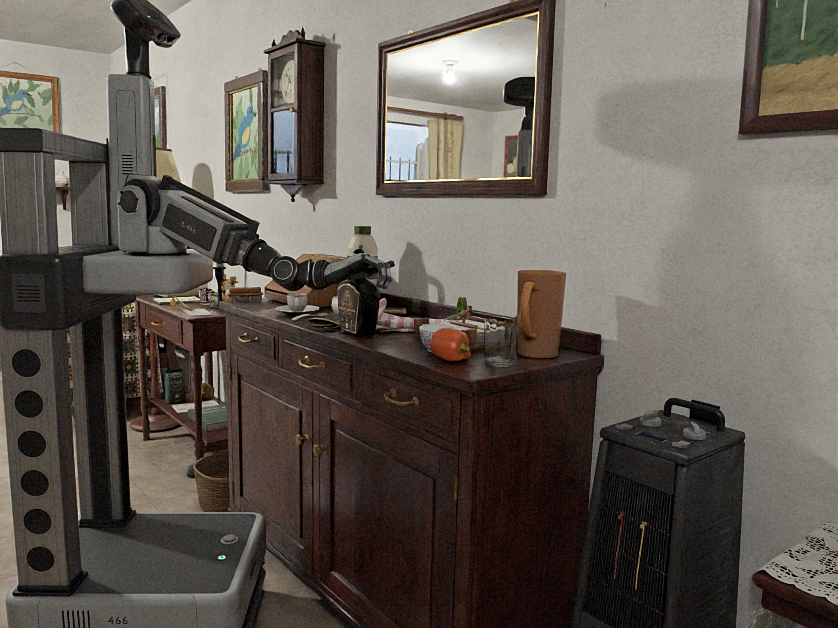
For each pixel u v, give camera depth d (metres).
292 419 1.983
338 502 1.805
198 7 3.438
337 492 1.805
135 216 1.576
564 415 1.538
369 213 2.342
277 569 2.193
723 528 1.258
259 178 2.937
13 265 1.433
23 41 4.449
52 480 1.530
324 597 1.894
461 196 1.963
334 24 2.433
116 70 4.707
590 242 1.614
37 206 1.448
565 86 1.638
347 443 1.745
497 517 1.437
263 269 1.526
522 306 1.473
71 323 1.494
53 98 4.618
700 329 1.407
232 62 3.152
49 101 4.611
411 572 1.561
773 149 1.262
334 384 1.766
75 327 1.826
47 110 4.610
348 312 1.743
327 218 2.567
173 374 3.277
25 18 3.886
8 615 1.552
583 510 1.637
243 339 2.207
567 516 1.598
